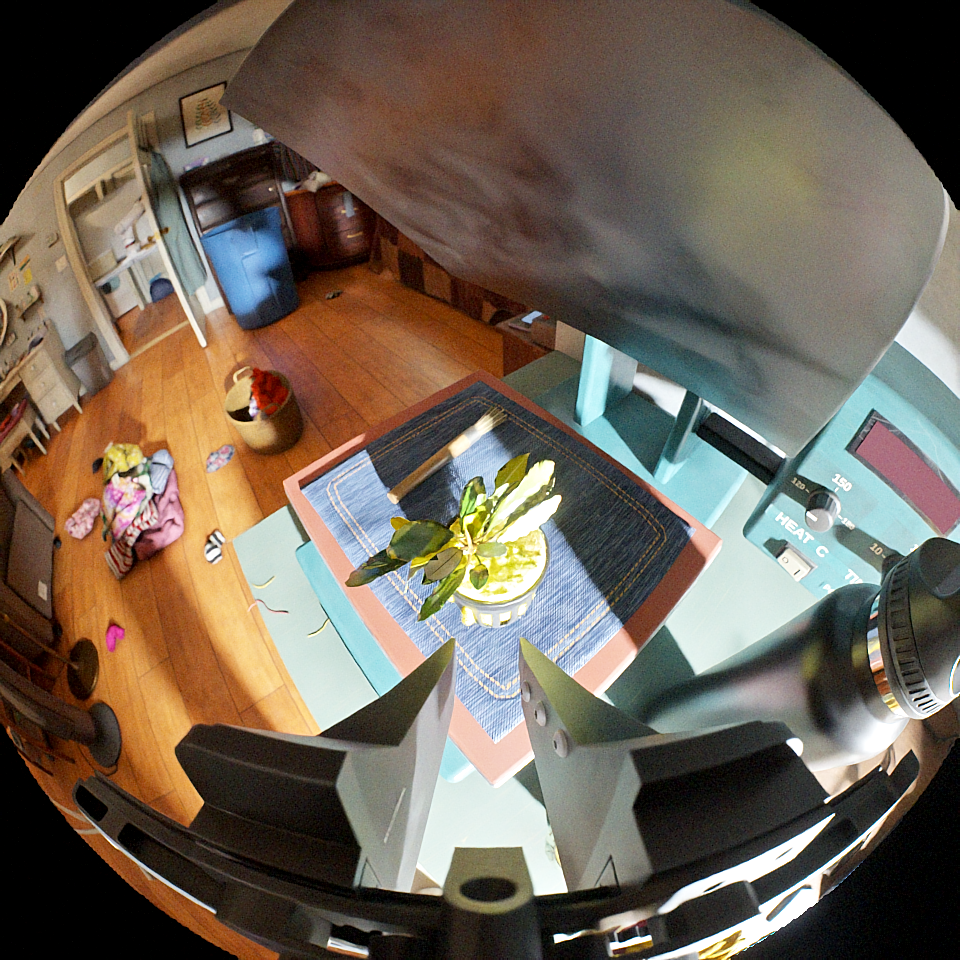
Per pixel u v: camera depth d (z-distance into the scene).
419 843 0.063
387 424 0.313
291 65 0.063
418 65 0.055
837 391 0.075
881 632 0.065
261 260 2.122
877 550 0.145
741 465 0.275
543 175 0.083
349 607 0.273
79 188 1.868
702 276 0.082
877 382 0.118
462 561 0.169
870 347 0.052
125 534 1.142
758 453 0.268
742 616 0.284
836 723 0.071
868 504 0.143
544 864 0.177
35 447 1.890
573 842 0.054
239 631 1.060
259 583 0.328
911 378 0.121
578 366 0.522
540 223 0.112
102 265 2.207
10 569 0.718
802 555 0.194
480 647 0.195
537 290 0.188
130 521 1.144
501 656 0.191
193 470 1.545
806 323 0.065
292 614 0.308
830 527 0.159
